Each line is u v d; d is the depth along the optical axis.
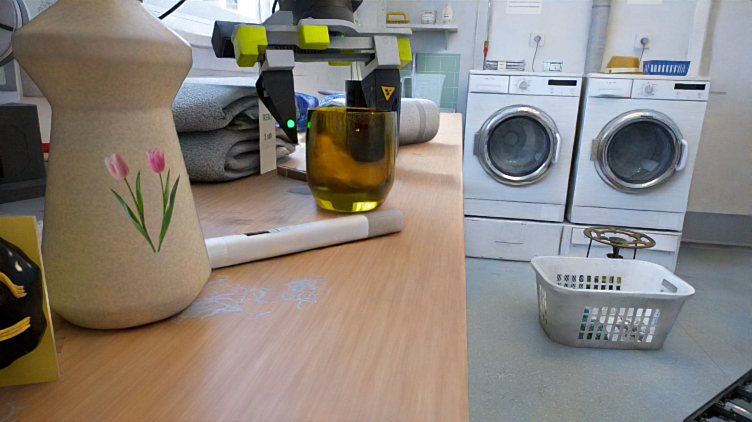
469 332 2.079
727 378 1.806
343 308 0.242
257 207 0.426
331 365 0.193
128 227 0.203
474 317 2.215
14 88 0.406
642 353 1.959
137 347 0.201
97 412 0.162
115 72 0.188
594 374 1.803
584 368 1.839
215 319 0.227
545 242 2.879
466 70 3.301
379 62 0.440
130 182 0.202
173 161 0.219
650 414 1.590
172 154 0.218
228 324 0.222
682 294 1.867
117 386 0.176
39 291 0.165
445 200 0.475
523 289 2.541
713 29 3.081
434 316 0.237
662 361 1.905
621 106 2.648
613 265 2.227
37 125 0.384
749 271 2.910
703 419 1.353
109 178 0.199
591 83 2.641
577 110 2.689
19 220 0.161
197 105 0.494
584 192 2.787
